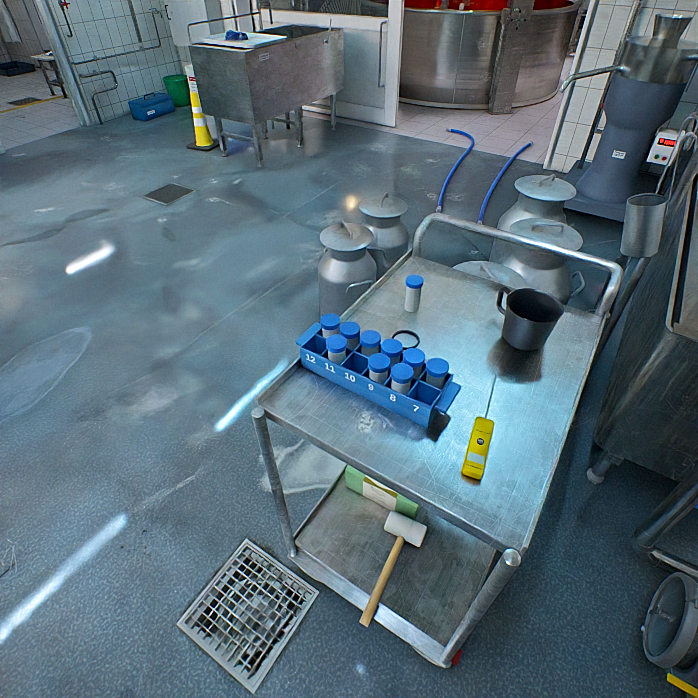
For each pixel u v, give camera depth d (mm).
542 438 753
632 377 1209
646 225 943
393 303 1029
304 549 1222
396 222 2173
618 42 2953
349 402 814
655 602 1095
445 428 770
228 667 1183
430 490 684
